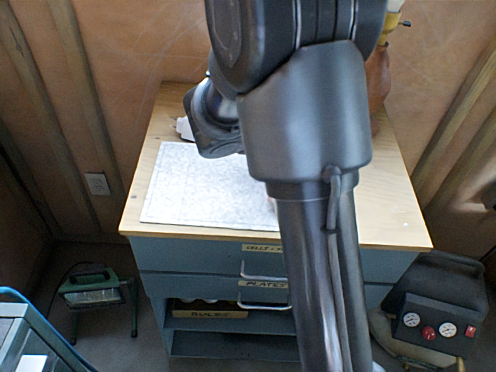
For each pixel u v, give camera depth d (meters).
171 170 0.821
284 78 0.253
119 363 1.391
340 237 0.301
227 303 1.216
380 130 0.954
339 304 0.306
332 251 0.295
